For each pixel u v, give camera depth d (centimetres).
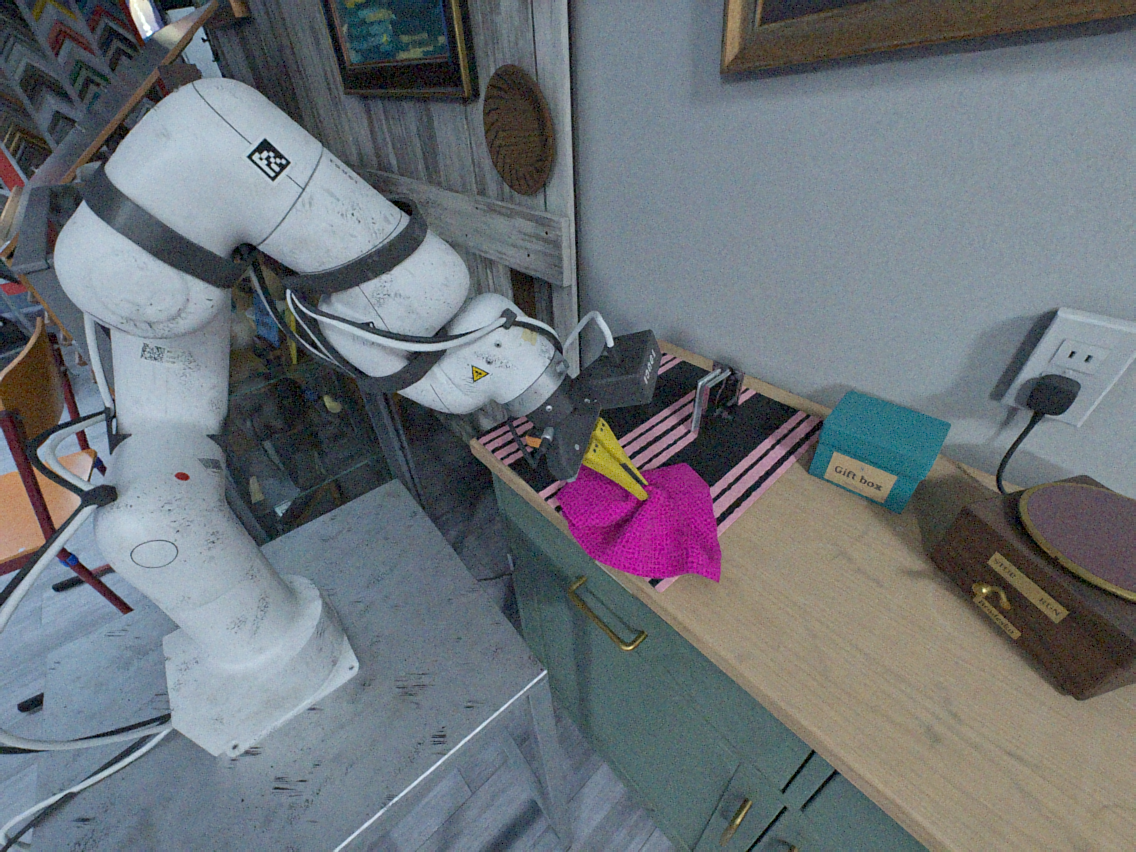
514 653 51.6
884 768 36.3
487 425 167.7
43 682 130.5
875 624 45.4
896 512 55.9
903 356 63.8
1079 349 48.2
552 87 82.6
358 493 151.8
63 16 312.2
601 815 101.9
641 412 73.6
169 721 47.7
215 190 25.9
